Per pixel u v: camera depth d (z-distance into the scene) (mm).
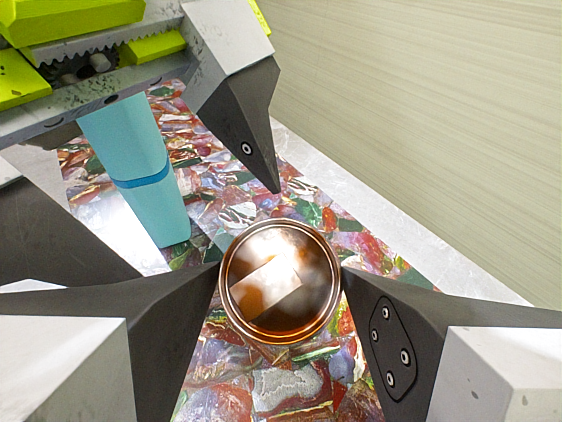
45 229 59
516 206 490
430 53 498
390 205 348
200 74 103
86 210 291
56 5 54
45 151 364
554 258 476
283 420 175
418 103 557
